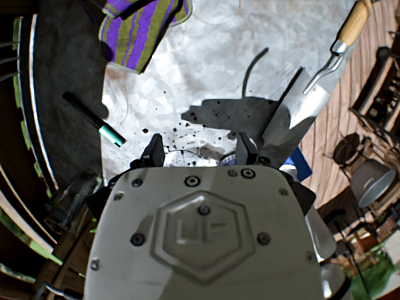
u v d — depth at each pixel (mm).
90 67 176
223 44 174
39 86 174
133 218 59
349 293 163
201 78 202
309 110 221
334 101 1066
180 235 53
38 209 282
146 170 84
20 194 210
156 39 157
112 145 262
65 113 214
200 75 200
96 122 218
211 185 74
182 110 230
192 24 157
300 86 203
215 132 255
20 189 210
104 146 262
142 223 57
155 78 199
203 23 157
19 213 231
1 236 129
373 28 583
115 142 240
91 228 376
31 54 135
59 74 171
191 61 188
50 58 151
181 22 153
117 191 71
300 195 93
